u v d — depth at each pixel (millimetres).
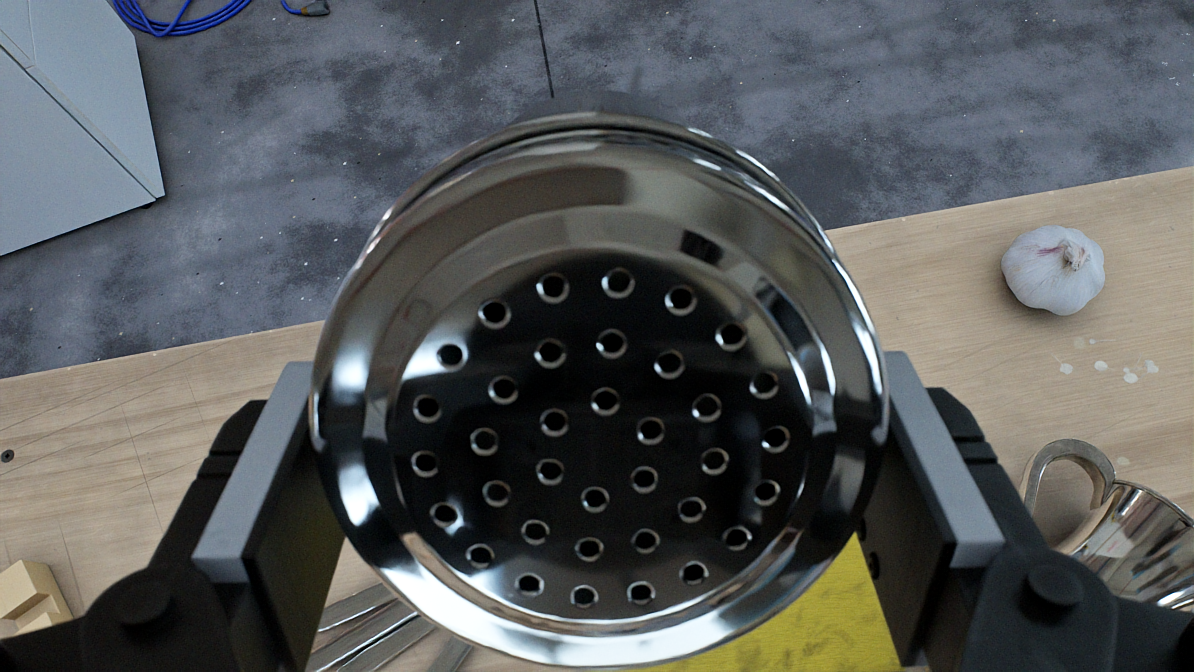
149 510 456
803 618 417
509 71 1552
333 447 96
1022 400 454
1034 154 1431
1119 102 1462
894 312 477
